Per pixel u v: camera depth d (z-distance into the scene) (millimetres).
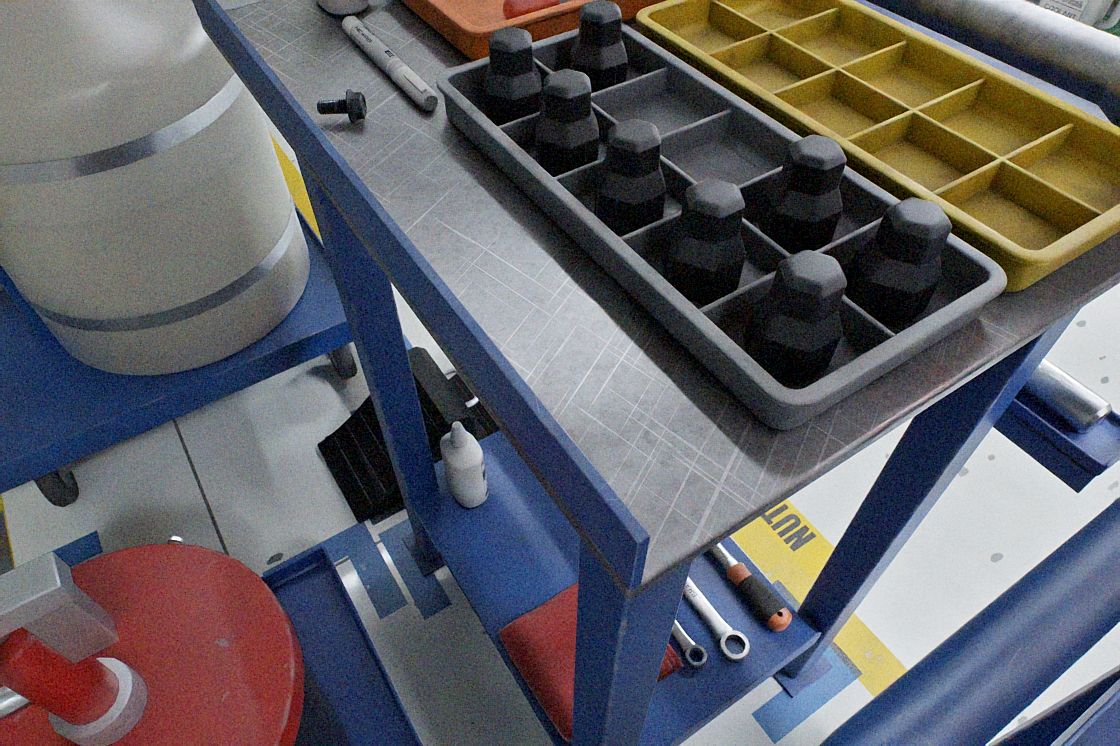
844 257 403
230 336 1279
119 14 974
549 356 372
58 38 934
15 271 1130
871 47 555
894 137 478
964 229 391
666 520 312
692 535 308
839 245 391
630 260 373
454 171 475
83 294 1130
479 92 516
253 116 1173
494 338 380
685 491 321
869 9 550
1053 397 652
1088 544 252
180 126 1023
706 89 484
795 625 993
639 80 501
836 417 346
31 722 658
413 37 592
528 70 471
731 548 1066
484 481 1083
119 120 963
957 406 645
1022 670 224
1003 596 246
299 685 697
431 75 553
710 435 340
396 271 399
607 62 497
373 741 974
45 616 532
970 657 227
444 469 1157
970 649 229
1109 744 610
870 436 340
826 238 409
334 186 442
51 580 518
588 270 413
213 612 722
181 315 1197
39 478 1266
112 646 701
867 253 367
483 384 346
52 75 920
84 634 567
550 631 975
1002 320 385
